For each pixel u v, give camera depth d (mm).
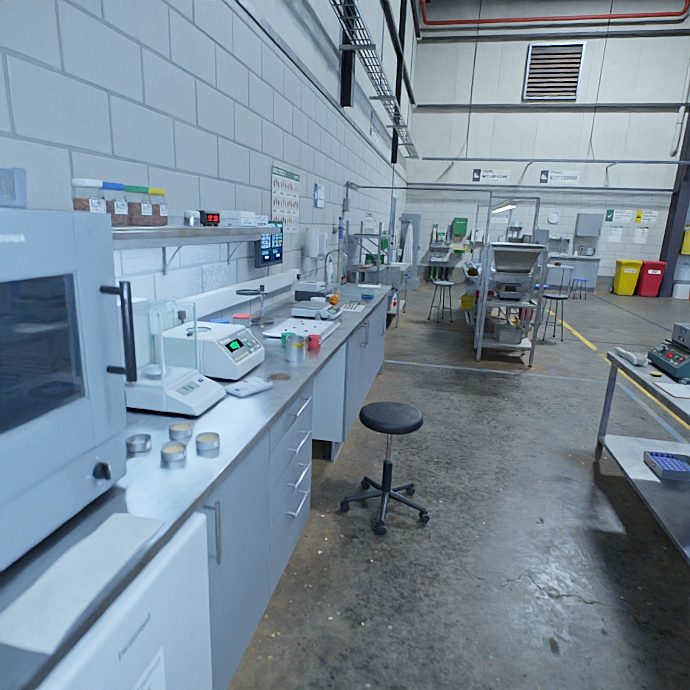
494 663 1700
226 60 2447
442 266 13408
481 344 5472
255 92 2829
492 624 1867
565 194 12429
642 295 12036
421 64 12397
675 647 1797
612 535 2450
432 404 4155
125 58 1711
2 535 764
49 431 827
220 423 1394
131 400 1450
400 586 2044
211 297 2403
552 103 11869
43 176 1413
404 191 12649
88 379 910
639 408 4265
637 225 12262
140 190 1563
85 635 710
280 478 1741
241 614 1468
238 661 1480
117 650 791
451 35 12105
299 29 3481
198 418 1423
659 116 11614
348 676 1628
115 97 1678
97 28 1567
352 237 6168
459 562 2206
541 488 2870
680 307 10498
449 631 1827
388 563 2180
